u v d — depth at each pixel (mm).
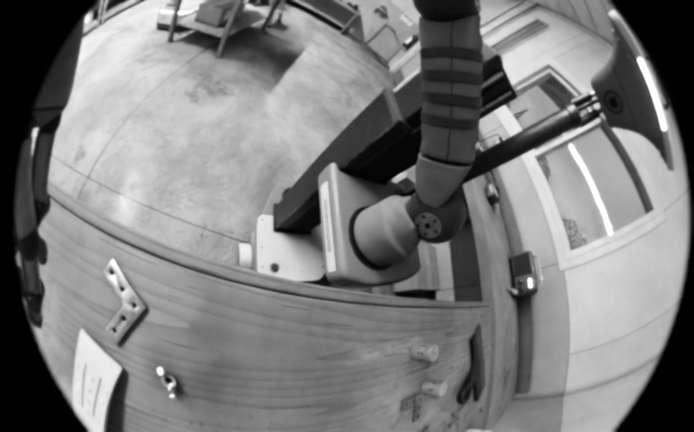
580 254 682
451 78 201
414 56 3236
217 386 129
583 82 648
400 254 386
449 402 311
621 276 388
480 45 169
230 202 1011
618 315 325
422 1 153
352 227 457
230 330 164
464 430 309
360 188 521
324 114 1764
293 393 172
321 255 978
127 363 76
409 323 318
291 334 202
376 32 3309
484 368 443
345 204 470
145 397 70
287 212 768
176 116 892
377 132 402
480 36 162
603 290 482
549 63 919
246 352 165
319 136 1619
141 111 719
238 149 1132
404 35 3292
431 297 1513
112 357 65
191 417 92
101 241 98
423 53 207
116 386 51
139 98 705
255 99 1328
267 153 1259
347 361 228
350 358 232
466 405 345
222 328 160
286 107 1501
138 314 106
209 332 150
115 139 584
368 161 477
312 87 1810
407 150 450
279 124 1400
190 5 797
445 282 1462
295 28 2138
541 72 1048
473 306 499
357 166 495
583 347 458
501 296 712
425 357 270
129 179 642
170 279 144
